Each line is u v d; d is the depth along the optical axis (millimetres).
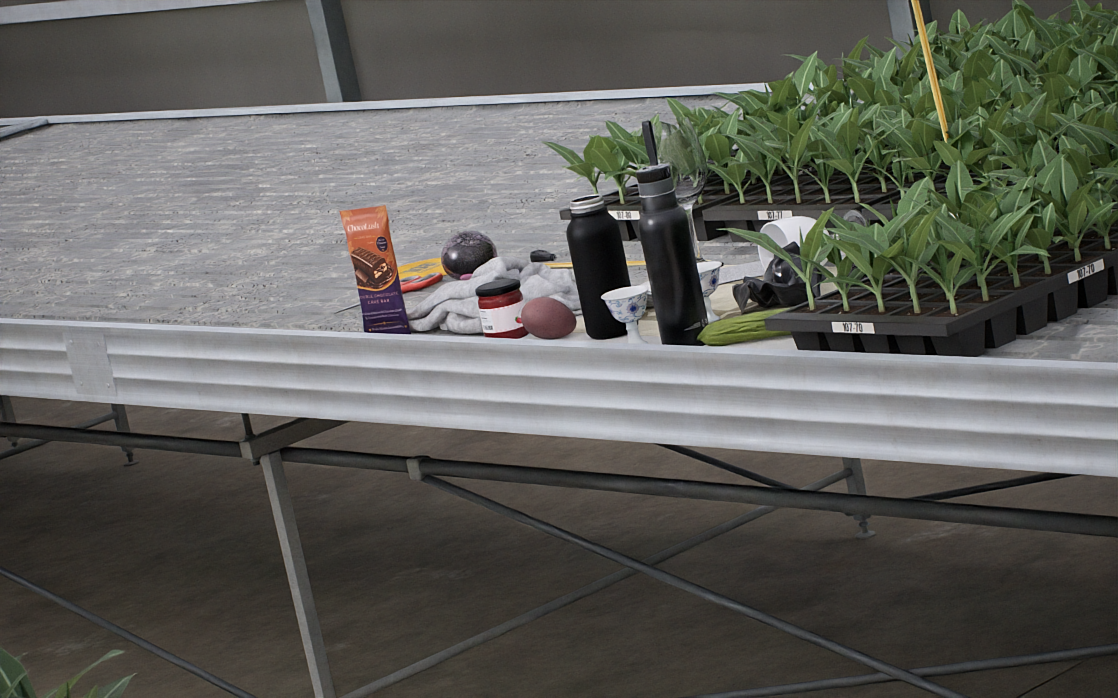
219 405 5063
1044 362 3789
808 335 4152
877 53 5632
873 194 4845
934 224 4161
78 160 7622
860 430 4030
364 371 4760
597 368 4367
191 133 7667
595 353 4357
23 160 7803
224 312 5298
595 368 4370
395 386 4714
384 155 6681
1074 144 4376
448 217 5772
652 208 4311
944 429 3920
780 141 4997
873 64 5545
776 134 5095
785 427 4129
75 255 6198
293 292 5351
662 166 4310
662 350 4256
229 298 5435
